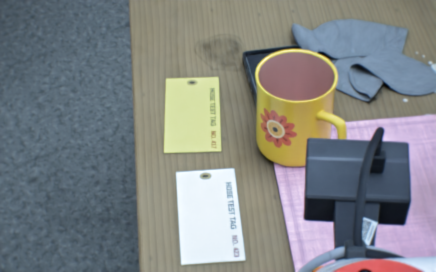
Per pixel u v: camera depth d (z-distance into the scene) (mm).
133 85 1145
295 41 1200
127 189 2114
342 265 434
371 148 532
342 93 1124
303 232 962
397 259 453
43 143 2230
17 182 2138
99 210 2070
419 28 1214
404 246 945
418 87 1124
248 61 1153
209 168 1037
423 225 965
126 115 2295
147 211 993
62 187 2123
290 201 993
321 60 1011
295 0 1265
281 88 1049
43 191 2115
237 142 1066
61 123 2280
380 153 578
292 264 937
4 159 2193
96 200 2092
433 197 993
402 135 1063
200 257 944
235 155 1051
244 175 1028
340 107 1106
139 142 1070
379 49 1179
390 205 584
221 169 1033
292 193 1002
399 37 1196
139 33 1219
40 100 2343
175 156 1052
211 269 934
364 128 1073
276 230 970
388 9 1245
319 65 1017
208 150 1056
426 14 1235
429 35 1202
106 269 1949
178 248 955
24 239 2013
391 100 1113
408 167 593
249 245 956
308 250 944
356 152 601
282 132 993
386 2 1257
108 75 2409
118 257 1972
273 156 1023
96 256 1975
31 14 2610
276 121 986
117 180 2135
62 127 2269
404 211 589
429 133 1064
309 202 589
